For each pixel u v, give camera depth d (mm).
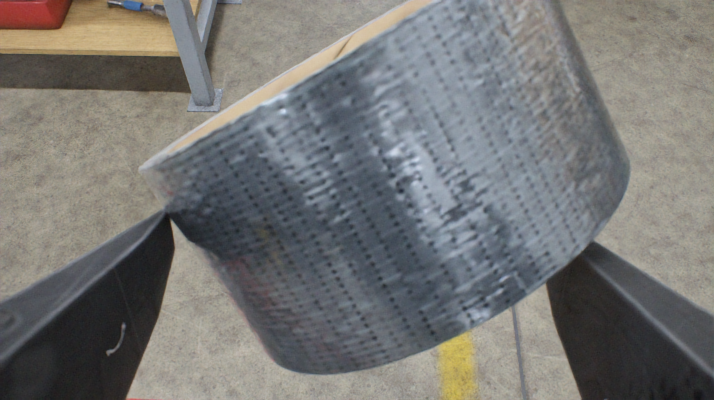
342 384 1261
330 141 89
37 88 1732
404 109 89
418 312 98
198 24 1638
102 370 100
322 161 90
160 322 1335
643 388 90
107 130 1645
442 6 89
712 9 1955
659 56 1827
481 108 92
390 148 90
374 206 92
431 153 91
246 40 1851
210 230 105
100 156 1595
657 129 1662
